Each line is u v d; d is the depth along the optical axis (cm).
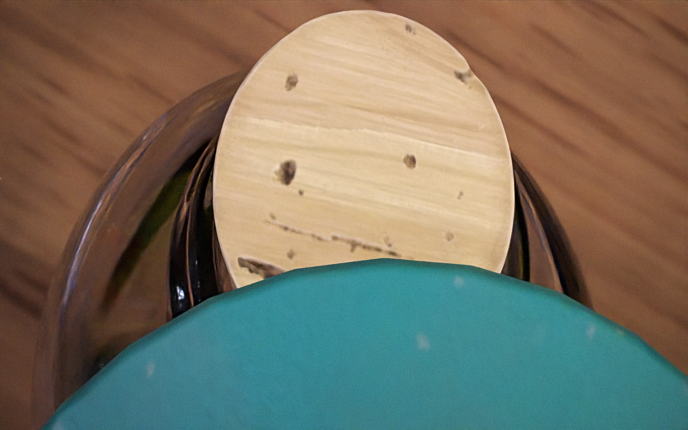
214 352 6.0
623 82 20.7
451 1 20.8
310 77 9.5
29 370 19.5
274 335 6.0
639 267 20.2
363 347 5.9
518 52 20.7
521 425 5.9
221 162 9.4
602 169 20.4
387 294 6.0
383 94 9.5
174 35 20.5
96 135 20.1
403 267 6.0
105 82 20.3
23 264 19.7
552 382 6.0
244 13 20.6
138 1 20.5
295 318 6.0
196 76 20.4
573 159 20.4
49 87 20.2
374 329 6.0
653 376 6.1
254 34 20.5
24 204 19.9
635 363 6.1
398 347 5.9
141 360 6.0
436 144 9.4
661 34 20.9
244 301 6.0
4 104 20.1
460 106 9.5
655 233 20.3
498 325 6.0
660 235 20.3
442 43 9.6
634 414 6.0
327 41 9.5
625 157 20.5
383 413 5.9
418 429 5.9
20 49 20.3
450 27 20.7
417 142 9.4
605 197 20.3
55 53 20.3
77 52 20.3
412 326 6.0
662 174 20.5
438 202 9.4
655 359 6.1
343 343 5.9
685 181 20.5
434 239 9.3
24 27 20.4
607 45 20.8
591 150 20.5
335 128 9.4
